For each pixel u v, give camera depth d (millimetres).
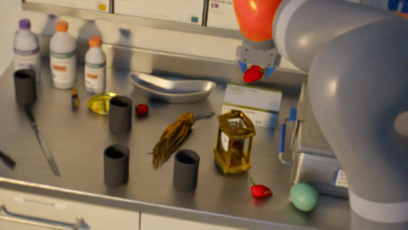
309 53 1039
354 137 896
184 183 1511
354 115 879
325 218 1493
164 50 1909
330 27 1015
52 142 1631
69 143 1634
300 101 1639
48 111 1738
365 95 868
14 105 1746
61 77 1806
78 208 1538
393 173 922
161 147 1631
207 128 1740
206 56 1902
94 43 1749
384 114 885
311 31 1028
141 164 1593
